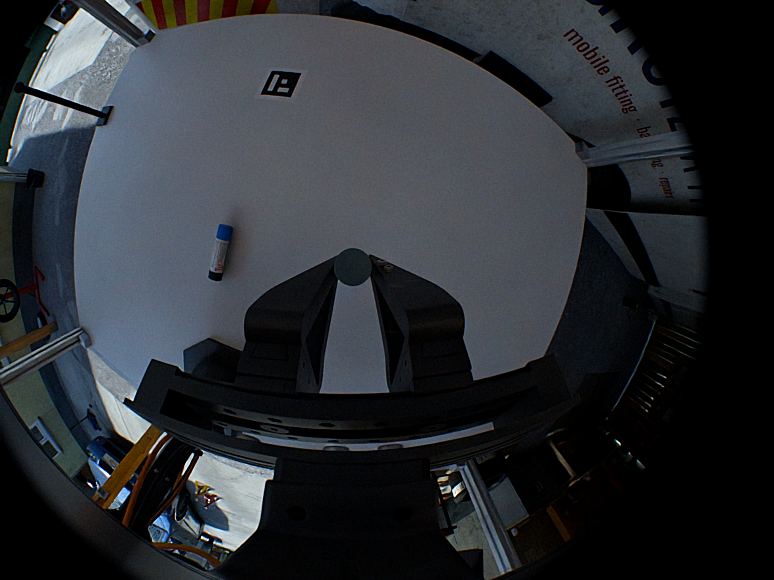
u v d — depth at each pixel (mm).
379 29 317
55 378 1547
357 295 406
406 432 67
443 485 1341
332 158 371
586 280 1142
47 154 1018
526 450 1493
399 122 357
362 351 423
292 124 362
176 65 330
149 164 373
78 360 1432
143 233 397
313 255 397
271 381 63
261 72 342
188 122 359
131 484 1043
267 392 61
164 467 129
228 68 339
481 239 385
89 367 1421
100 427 1697
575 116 306
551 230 376
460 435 467
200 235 395
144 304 423
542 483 873
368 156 369
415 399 56
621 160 194
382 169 372
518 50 250
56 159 1043
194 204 386
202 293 413
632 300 993
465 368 59
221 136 366
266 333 73
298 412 56
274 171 376
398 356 100
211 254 400
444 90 340
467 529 963
